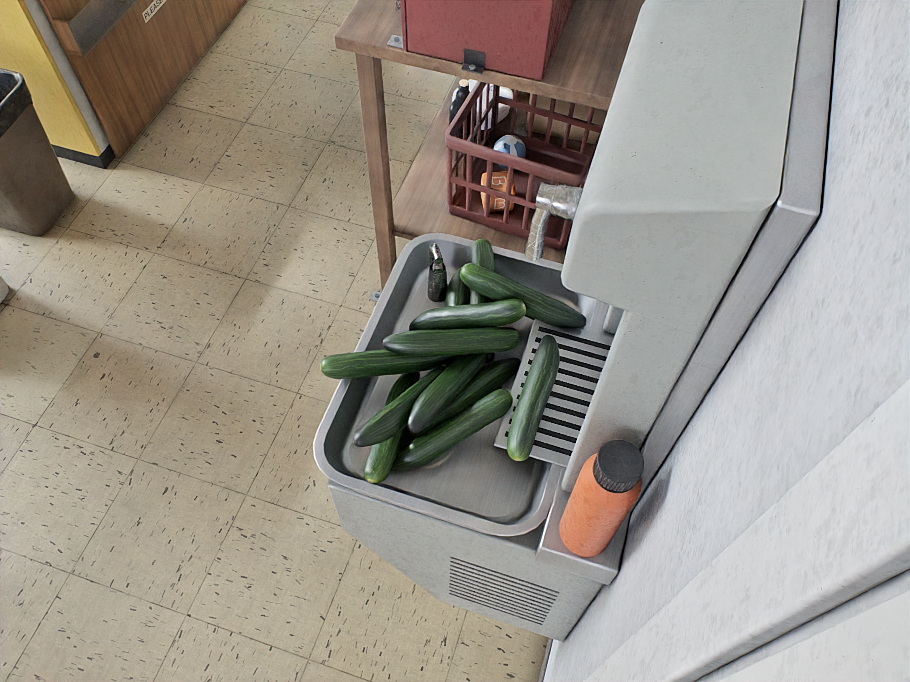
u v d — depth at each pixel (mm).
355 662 1671
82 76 2211
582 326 1090
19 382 2029
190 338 2115
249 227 2336
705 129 551
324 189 2428
